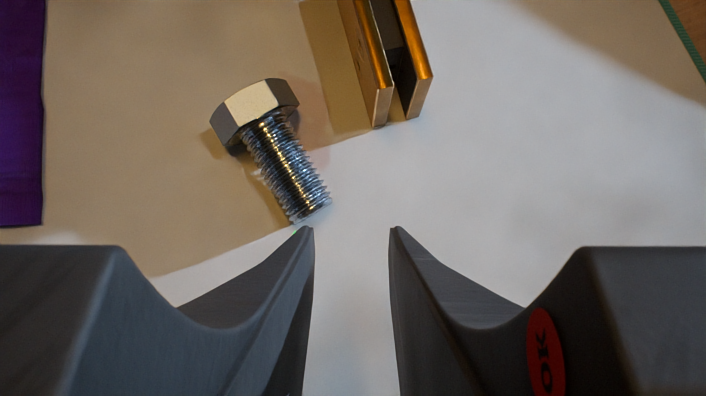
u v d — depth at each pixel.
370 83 0.215
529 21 0.255
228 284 0.096
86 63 0.243
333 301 0.227
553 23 0.255
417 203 0.236
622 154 0.244
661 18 0.258
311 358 0.222
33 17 0.241
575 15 0.256
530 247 0.234
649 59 0.253
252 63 0.245
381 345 0.224
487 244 0.234
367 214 0.234
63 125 0.237
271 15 0.250
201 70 0.244
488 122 0.244
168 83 0.242
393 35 0.211
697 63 0.254
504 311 0.082
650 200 0.240
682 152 0.245
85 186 0.232
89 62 0.243
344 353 0.223
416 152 0.240
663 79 0.251
